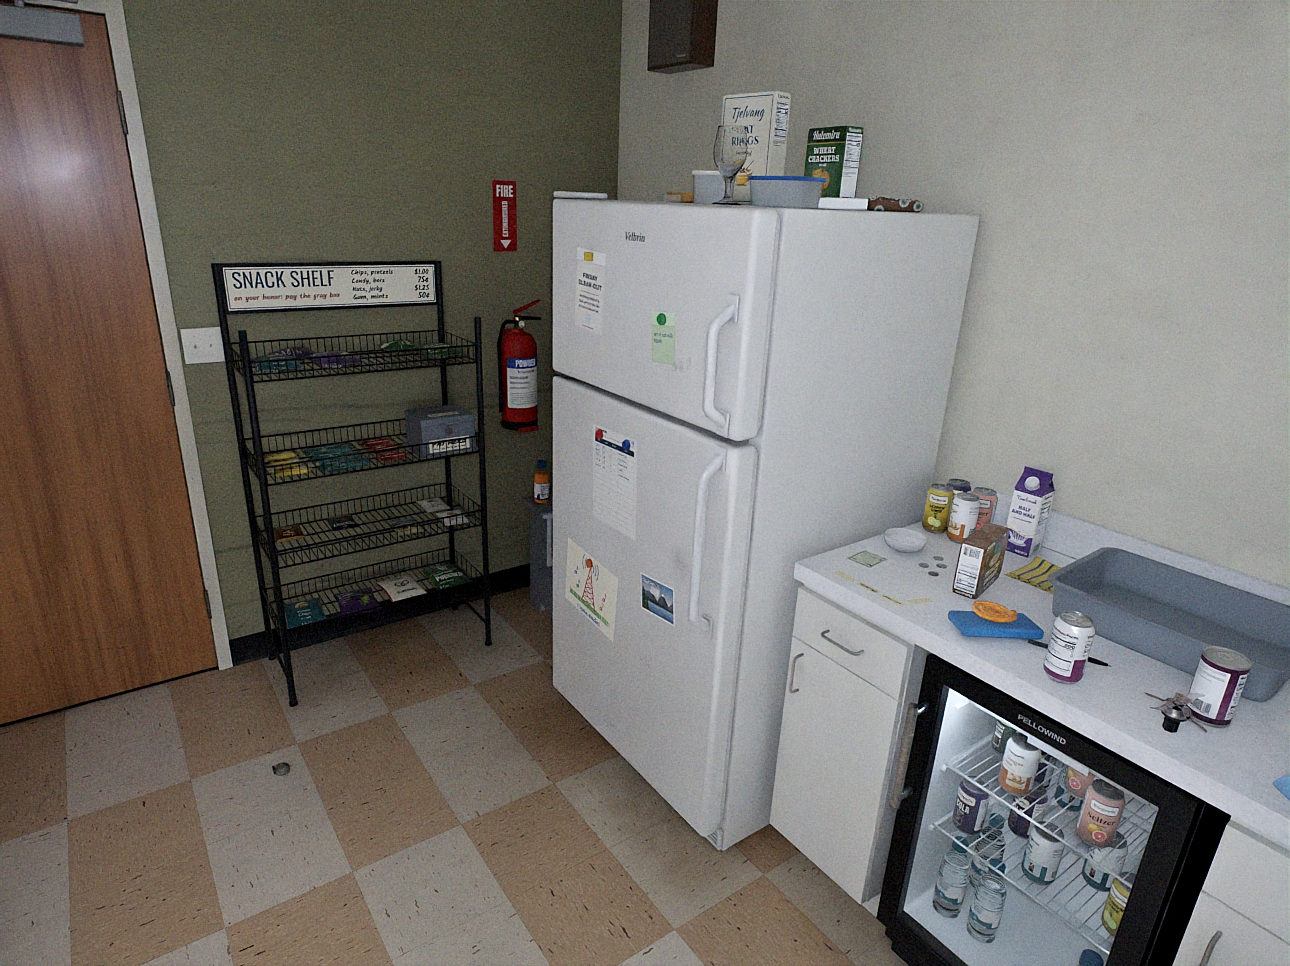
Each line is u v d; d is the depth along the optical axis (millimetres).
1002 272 1964
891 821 1840
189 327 2499
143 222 2336
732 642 1876
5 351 2250
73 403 2382
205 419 2607
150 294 2411
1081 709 1334
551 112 2978
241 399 2653
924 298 1902
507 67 2831
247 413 2677
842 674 1803
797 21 2349
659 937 1908
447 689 2822
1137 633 1500
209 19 2290
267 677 2849
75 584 2533
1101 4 1684
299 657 2977
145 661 2730
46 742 2478
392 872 2059
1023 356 1957
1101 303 1787
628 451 2029
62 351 2327
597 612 2316
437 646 3086
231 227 2482
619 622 2220
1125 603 1699
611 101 3108
